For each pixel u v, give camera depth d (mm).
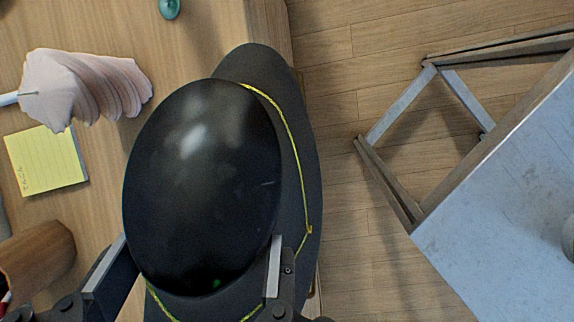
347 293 1436
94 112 323
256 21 470
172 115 158
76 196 472
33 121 459
